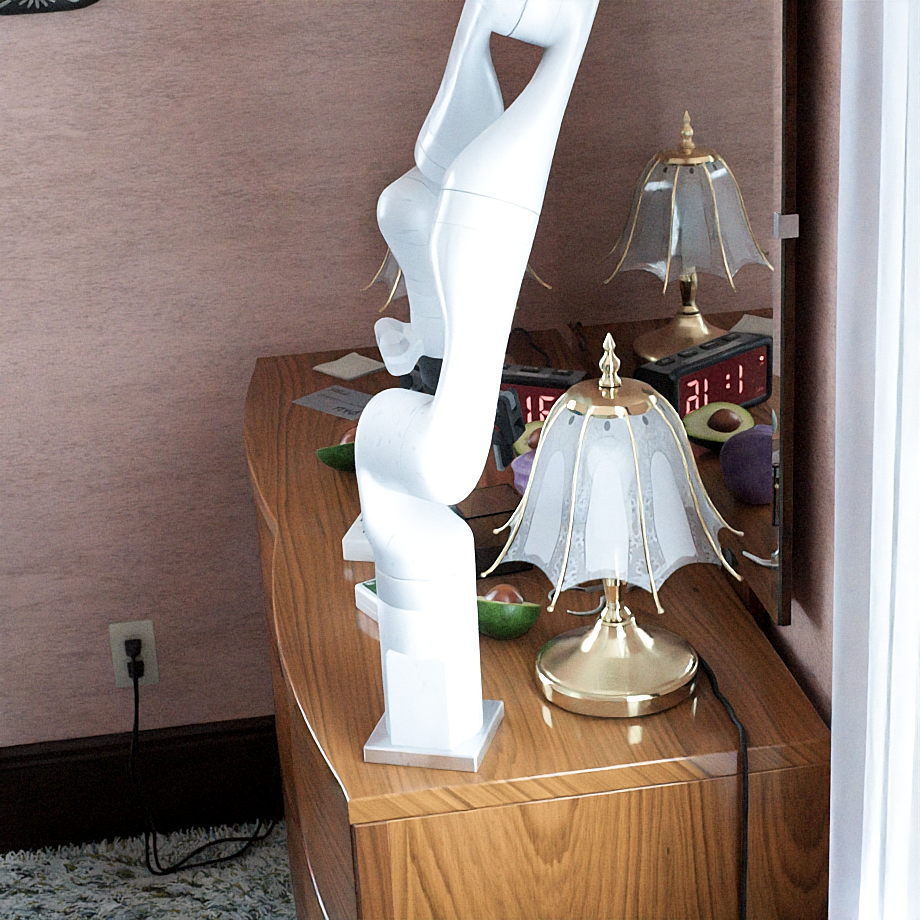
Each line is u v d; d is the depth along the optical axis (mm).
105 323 2951
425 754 1837
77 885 3139
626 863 1870
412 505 1810
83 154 2858
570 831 1848
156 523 3076
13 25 2777
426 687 1820
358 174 2935
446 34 2883
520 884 1859
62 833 3219
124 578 3100
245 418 2739
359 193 2945
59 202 2876
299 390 2835
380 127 2915
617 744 1867
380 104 2903
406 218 1976
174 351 2984
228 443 3050
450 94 1856
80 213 2887
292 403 2785
